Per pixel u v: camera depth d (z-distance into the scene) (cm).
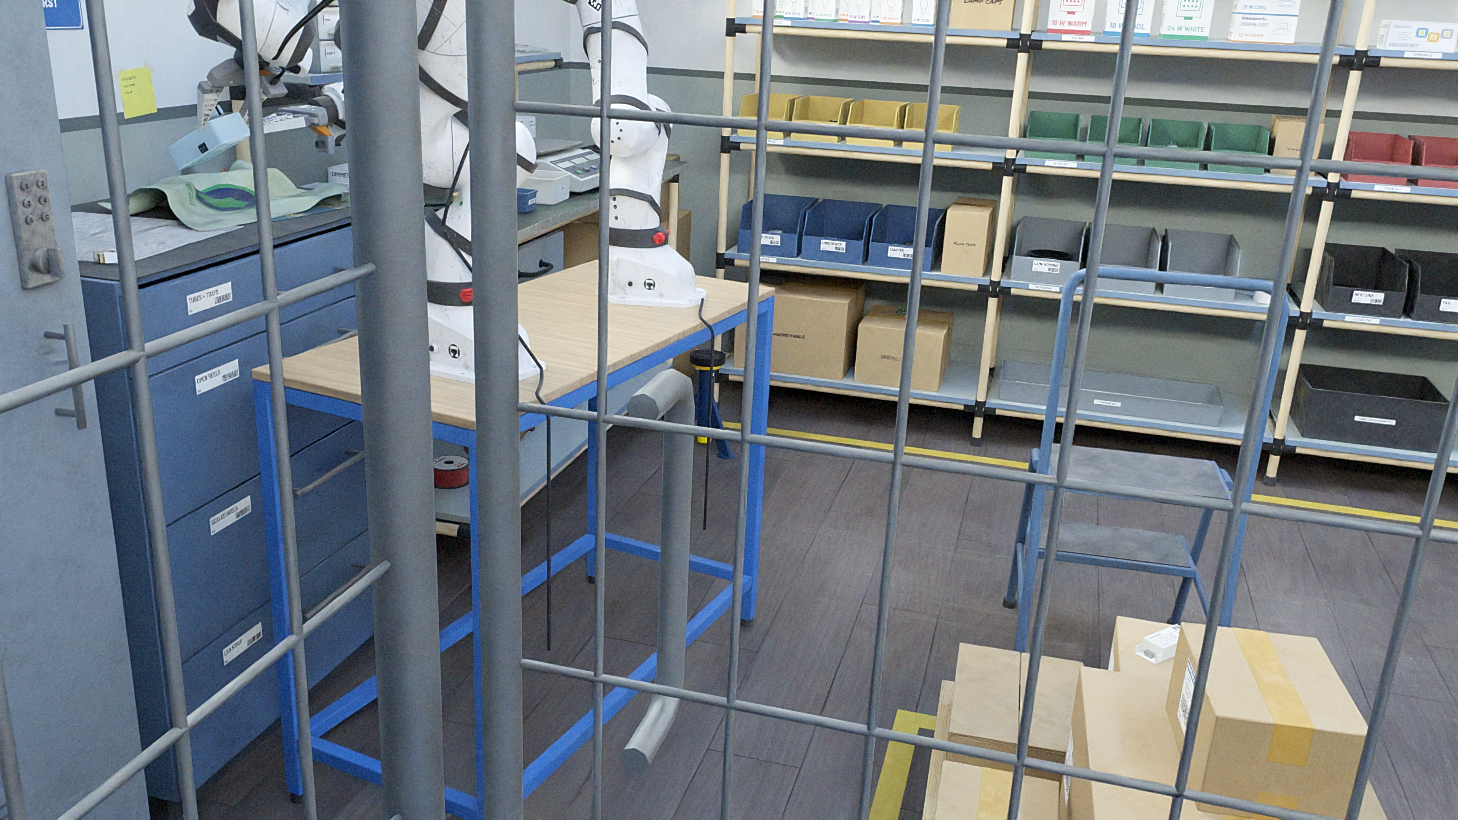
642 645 273.5
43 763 177.6
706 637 278.1
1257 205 399.7
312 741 211.8
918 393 403.0
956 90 414.1
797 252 403.4
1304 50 342.4
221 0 187.5
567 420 351.3
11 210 159.0
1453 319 354.7
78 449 175.9
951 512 351.5
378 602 41.5
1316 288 377.8
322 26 266.7
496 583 43.6
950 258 388.5
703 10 429.0
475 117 38.4
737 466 377.6
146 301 181.0
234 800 217.3
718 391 424.5
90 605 182.3
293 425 220.8
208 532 201.7
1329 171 32.8
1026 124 411.3
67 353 166.9
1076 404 36.6
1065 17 361.7
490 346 40.7
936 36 34.5
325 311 225.8
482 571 43.7
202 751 208.0
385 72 35.6
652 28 435.8
